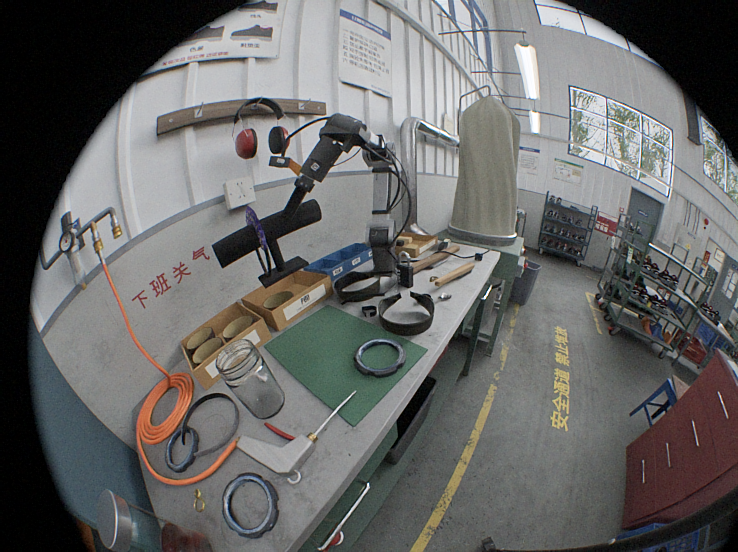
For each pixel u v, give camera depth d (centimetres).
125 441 24.7
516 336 179.2
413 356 42.6
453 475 98.7
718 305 131.5
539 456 100.8
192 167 26.5
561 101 166.6
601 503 70.7
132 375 28.7
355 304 58.5
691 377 117.1
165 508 15.3
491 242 117.9
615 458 88.0
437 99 93.3
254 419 31.9
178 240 33.3
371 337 47.1
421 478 98.4
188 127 17.5
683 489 27.4
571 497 79.1
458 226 125.6
